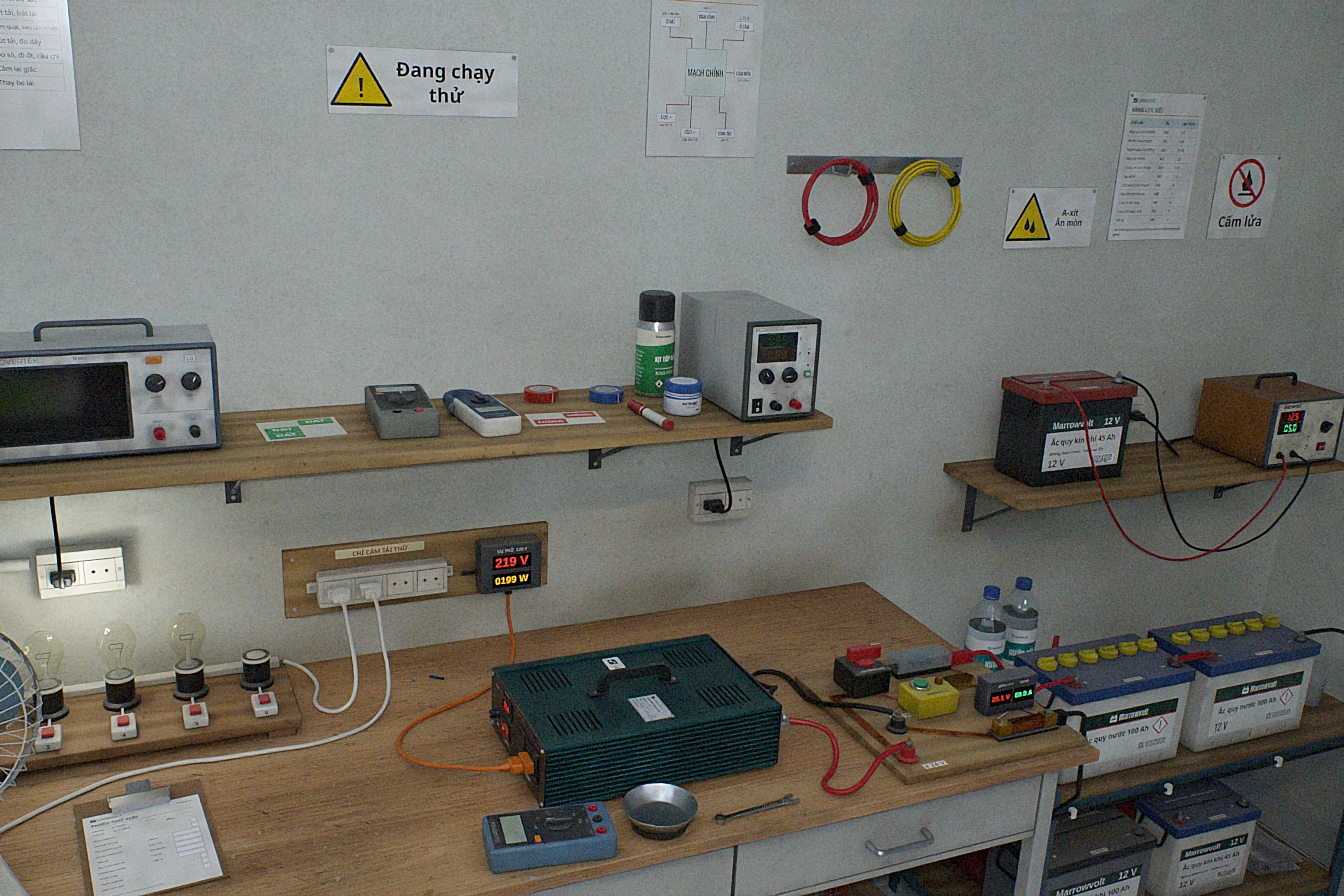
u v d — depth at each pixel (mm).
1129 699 2433
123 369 1701
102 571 1960
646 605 2425
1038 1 2380
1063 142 2500
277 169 1920
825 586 2588
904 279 2443
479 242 2081
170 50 1814
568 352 2204
